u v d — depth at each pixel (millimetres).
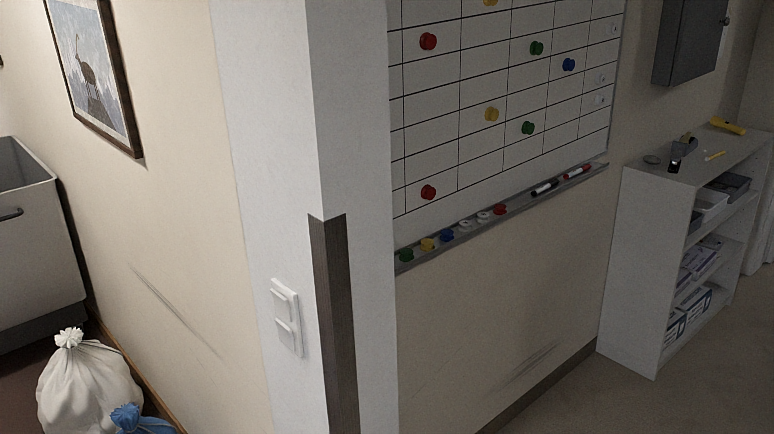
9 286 2506
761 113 2938
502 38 1579
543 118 1825
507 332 2129
